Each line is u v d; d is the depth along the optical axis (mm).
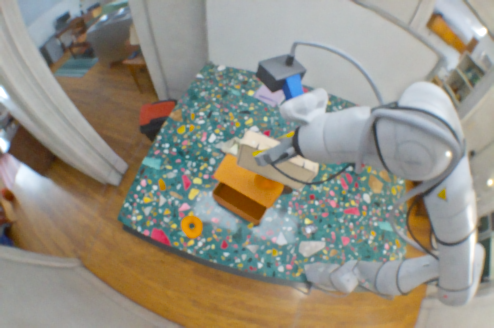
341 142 195
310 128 245
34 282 431
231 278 1326
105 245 1317
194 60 1549
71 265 997
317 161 260
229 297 1248
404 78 902
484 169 808
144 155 1772
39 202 1349
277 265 754
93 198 1503
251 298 1254
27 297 275
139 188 870
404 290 239
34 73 465
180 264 1342
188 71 1690
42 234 1188
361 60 960
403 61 807
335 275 489
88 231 1344
